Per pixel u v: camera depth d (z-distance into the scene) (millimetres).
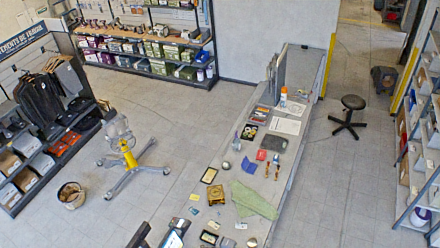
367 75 4828
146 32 4895
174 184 3404
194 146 3874
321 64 3860
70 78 3592
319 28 3672
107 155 3874
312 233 2747
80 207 3218
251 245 1836
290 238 2735
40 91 3208
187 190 3321
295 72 3427
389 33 6106
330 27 3589
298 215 2927
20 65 3181
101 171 3650
